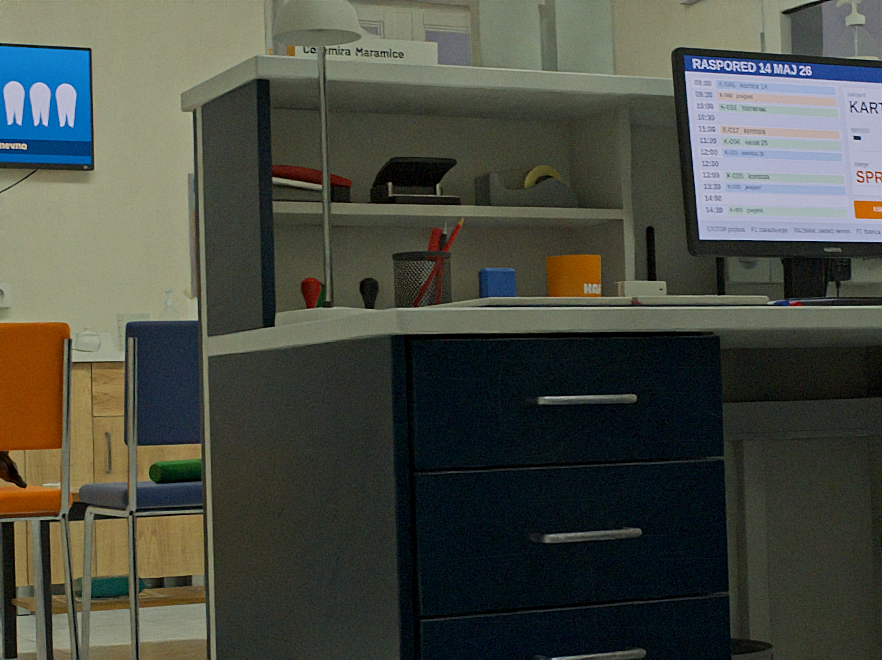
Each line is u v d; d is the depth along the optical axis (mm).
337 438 2400
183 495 4182
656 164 3191
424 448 2257
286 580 2558
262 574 2637
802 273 2941
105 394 6451
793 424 3091
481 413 2293
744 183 2838
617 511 2368
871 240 2928
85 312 6888
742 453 3209
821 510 3303
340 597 2396
